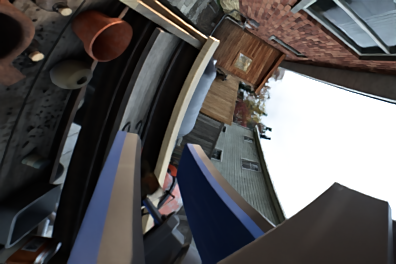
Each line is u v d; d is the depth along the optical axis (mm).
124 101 135
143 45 239
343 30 2001
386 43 1729
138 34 227
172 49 289
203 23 2603
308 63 4574
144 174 110
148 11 176
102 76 143
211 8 2592
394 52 1640
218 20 3550
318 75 3862
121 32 170
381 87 2142
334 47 2172
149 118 234
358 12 2609
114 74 171
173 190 680
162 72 271
